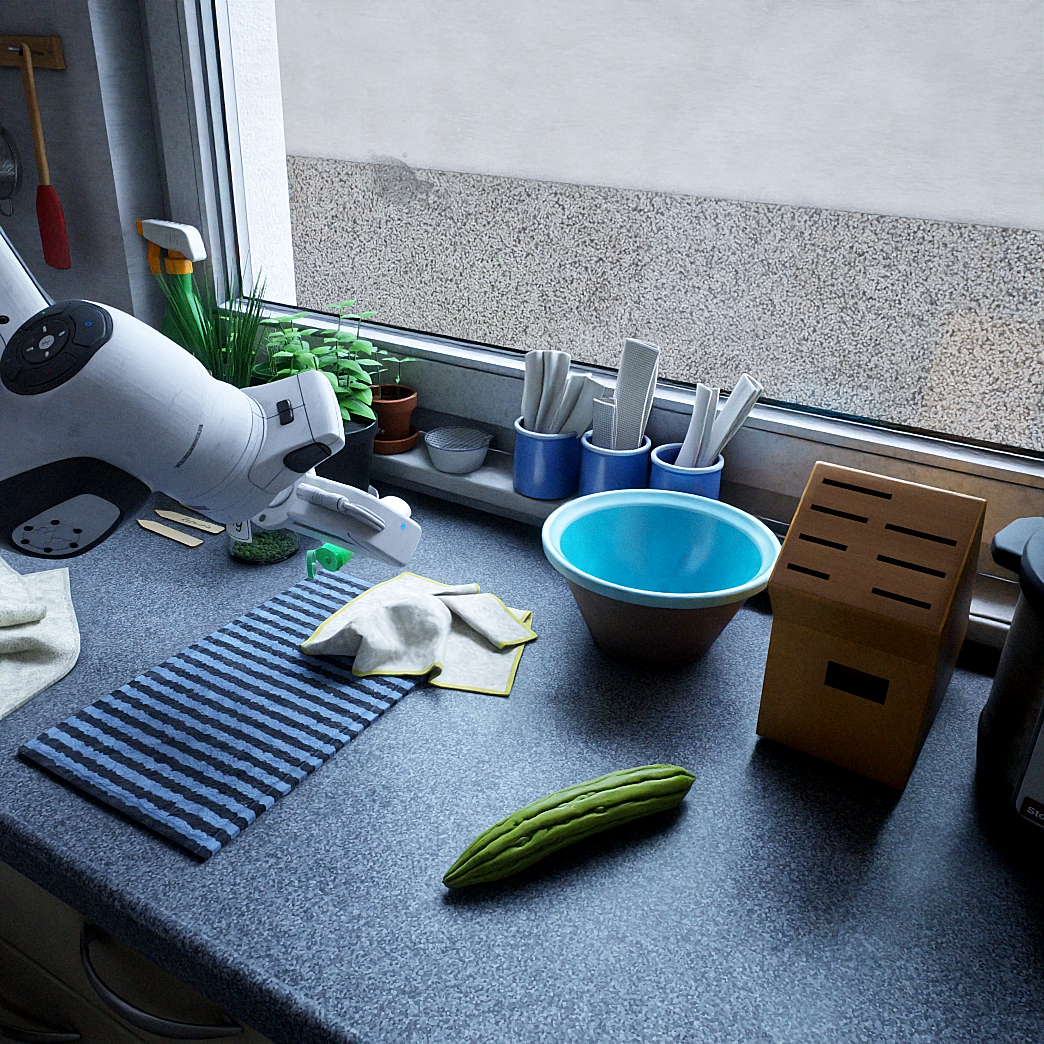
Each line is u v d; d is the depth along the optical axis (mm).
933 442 881
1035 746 582
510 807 667
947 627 615
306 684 783
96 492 590
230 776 681
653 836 647
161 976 637
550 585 950
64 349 547
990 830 661
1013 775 636
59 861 614
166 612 883
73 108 1210
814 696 691
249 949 556
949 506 620
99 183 1237
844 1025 523
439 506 1109
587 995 535
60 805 656
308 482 704
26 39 1192
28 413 553
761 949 567
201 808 652
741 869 623
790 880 615
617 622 788
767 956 562
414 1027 514
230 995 551
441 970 547
